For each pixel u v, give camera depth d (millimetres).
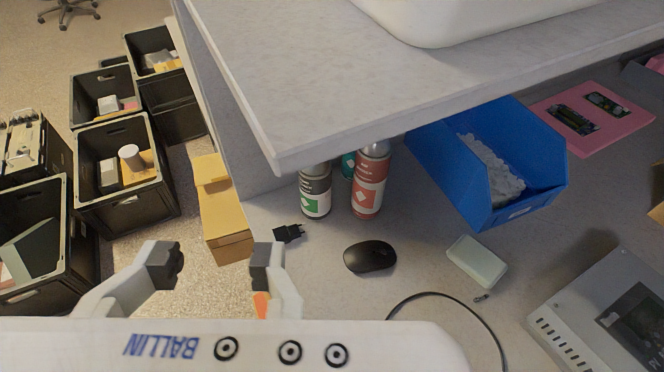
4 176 1644
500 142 837
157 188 1734
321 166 621
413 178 810
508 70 217
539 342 569
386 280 648
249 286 1671
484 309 612
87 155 1944
